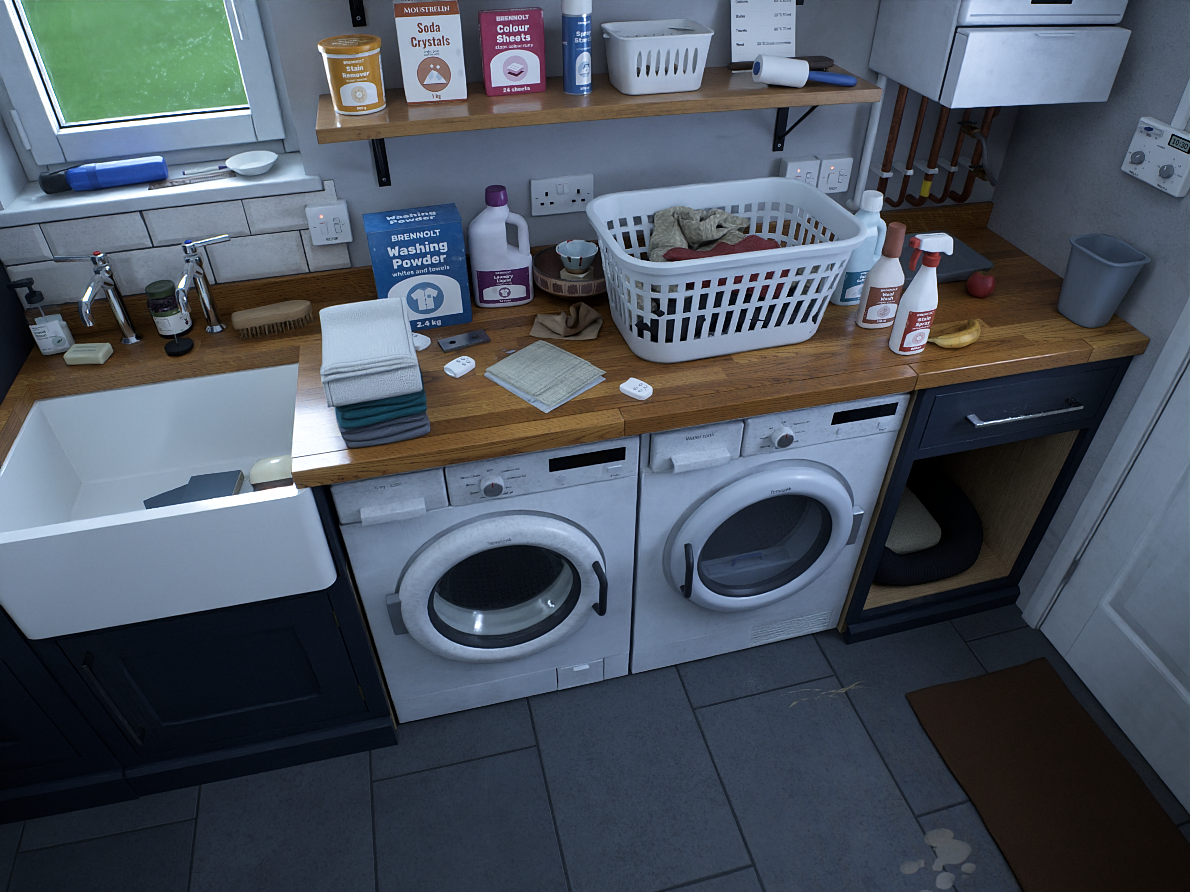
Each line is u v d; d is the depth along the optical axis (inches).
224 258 65.80
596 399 58.68
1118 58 60.85
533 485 60.73
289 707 68.99
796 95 60.36
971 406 66.54
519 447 55.79
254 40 61.07
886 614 84.16
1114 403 71.04
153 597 55.40
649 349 61.22
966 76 58.72
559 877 65.75
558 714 78.01
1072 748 74.31
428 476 57.57
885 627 84.29
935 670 81.84
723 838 68.34
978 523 87.43
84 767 67.01
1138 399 67.75
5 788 66.22
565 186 69.48
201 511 51.68
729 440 63.08
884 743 75.37
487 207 64.59
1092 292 64.95
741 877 65.72
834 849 67.48
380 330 55.31
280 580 57.47
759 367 62.08
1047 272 75.49
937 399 64.88
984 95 60.10
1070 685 80.13
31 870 65.02
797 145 73.07
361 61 53.44
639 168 70.67
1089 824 68.42
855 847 67.58
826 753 74.63
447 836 68.42
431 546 61.65
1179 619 67.59
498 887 65.07
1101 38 59.38
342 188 65.13
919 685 80.43
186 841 67.55
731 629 80.59
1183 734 68.44
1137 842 66.97
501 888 65.01
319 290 69.42
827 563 74.35
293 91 59.54
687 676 81.48
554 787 72.06
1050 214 74.83
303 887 64.79
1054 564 81.04
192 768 69.84
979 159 75.64
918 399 65.01
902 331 62.29
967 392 65.30
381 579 63.27
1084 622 78.77
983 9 56.88
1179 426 64.75
